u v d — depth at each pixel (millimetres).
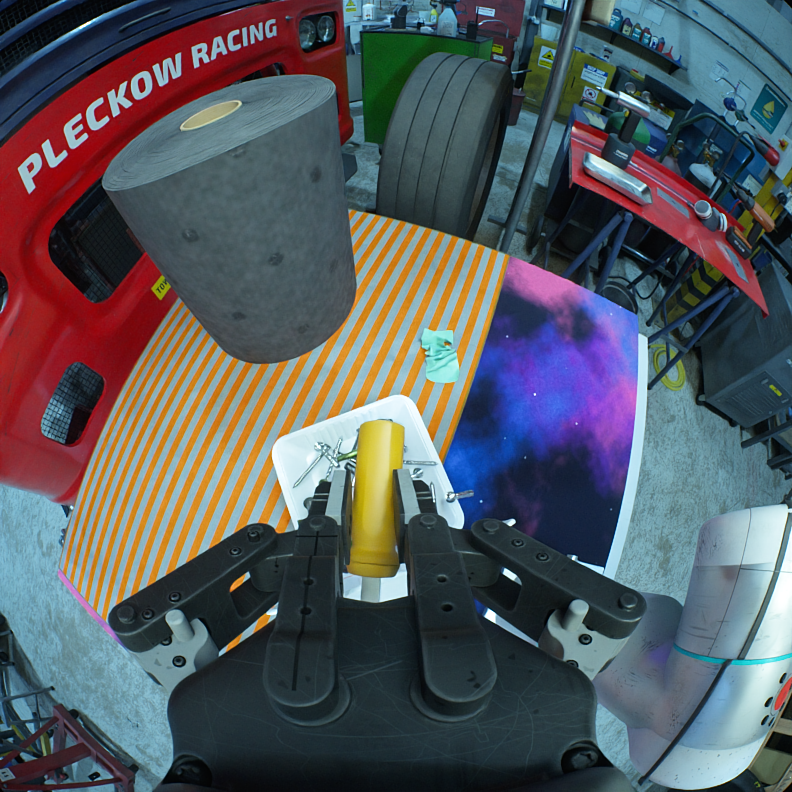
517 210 892
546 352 593
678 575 1020
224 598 70
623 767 582
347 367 576
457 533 100
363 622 61
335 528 95
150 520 468
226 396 555
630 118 616
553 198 1465
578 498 495
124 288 695
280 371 573
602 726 753
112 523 458
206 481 500
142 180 212
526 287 649
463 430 539
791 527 75
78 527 445
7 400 397
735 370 1007
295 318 488
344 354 585
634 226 1521
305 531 93
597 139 848
